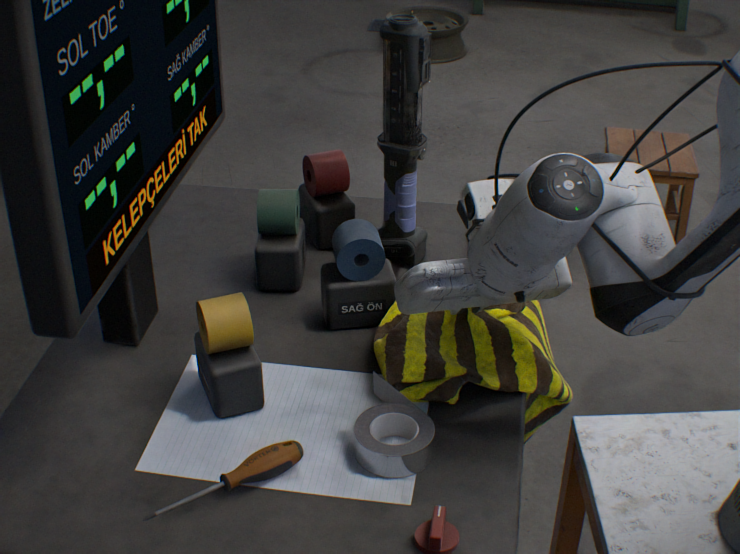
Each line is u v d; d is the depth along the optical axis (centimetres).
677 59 506.6
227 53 511.1
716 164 400.9
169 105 116.5
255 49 515.5
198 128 128.1
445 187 382.6
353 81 475.6
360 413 114.0
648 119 439.0
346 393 117.1
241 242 146.5
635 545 115.4
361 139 419.6
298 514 100.6
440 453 108.2
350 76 481.2
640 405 272.4
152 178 113.1
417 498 102.5
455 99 456.4
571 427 136.5
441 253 143.6
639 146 337.4
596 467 127.2
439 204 156.0
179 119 120.4
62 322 94.7
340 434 111.0
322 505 101.7
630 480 124.9
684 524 118.0
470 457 107.6
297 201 133.1
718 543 115.0
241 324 109.3
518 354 118.2
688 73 489.5
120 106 101.8
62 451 108.3
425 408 114.7
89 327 128.4
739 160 83.5
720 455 128.3
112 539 97.3
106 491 103.1
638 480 124.9
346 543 97.2
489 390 117.4
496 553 95.8
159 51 111.4
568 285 113.1
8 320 308.7
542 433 263.5
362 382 118.8
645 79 480.9
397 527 99.0
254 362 110.8
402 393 114.3
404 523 99.5
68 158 90.6
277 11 570.6
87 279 97.4
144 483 104.2
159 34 110.8
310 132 426.0
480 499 102.2
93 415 113.6
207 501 102.1
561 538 144.1
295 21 554.3
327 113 443.1
